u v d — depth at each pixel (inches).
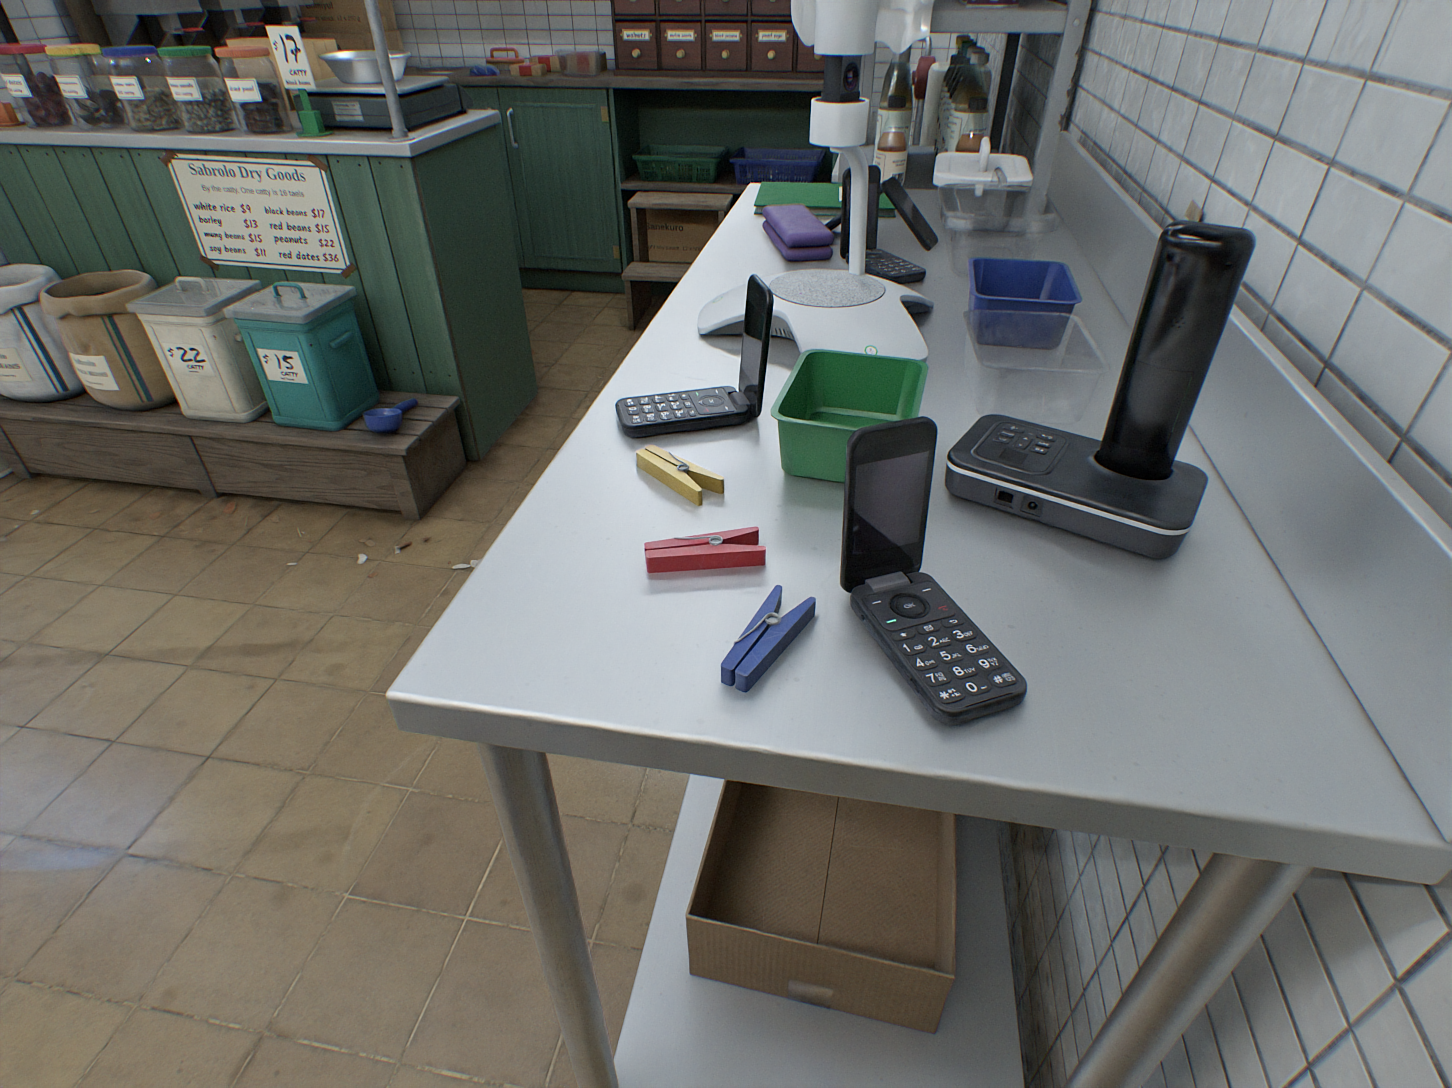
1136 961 27.49
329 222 76.12
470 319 84.98
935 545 19.82
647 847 50.74
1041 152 52.31
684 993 35.18
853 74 26.57
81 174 77.86
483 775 55.31
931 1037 33.70
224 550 76.81
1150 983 19.34
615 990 43.67
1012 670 15.63
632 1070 32.74
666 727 15.12
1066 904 35.52
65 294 78.86
